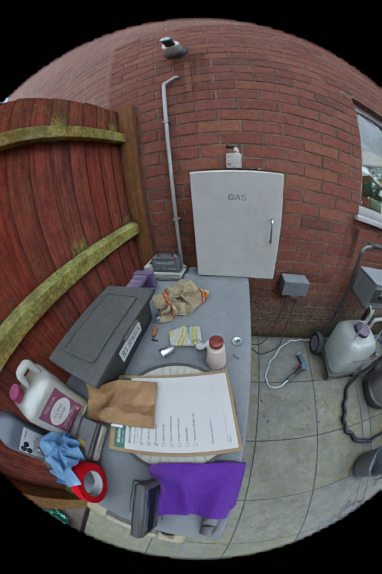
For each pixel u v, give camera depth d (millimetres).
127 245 977
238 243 750
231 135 608
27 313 336
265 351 1278
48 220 417
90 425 259
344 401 717
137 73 333
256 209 640
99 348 391
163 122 577
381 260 727
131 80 373
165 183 833
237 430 289
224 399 360
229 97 456
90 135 414
